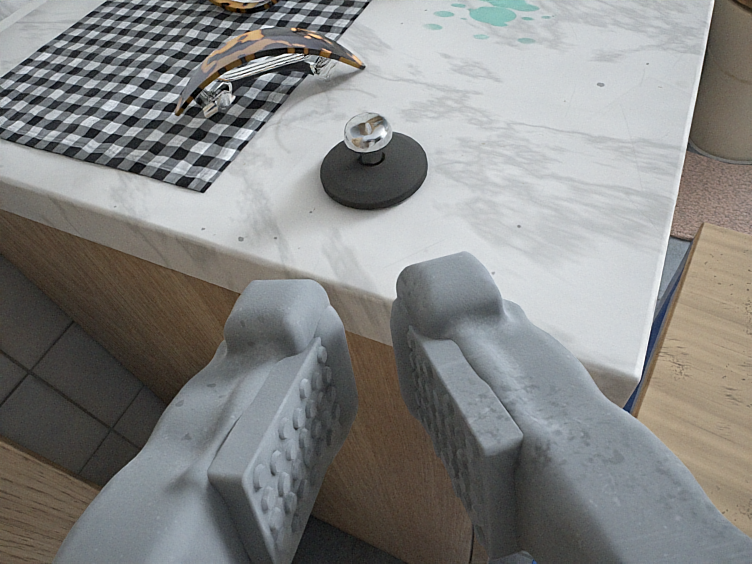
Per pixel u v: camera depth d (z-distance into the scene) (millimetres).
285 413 75
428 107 259
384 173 223
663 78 250
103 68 322
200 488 64
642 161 219
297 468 77
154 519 61
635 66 258
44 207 273
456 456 75
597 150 226
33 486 335
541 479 60
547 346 79
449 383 73
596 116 239
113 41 341
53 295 465
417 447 345
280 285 89
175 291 311
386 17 316
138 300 360
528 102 251
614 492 56
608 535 53
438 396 75
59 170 267
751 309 331
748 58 1092
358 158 243
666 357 319
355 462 459
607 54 267
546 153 229
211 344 366
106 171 261
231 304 287
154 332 409
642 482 56
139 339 451
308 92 279
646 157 220
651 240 195
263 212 229
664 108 237
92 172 262
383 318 204
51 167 269
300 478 78
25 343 488
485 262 198
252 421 72
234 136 263
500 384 71
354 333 246
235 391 78
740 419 292
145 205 242
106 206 245
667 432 293
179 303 326
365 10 325
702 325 329
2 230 373
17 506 329
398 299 91
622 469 58
